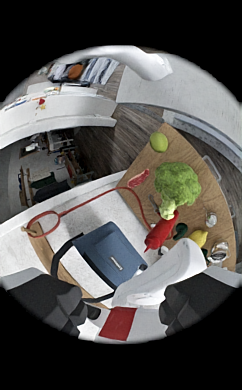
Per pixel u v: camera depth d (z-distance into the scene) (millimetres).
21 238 223
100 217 450
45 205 339
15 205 1225
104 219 454
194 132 557
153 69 105
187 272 57
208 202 233
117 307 56
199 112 161
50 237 302
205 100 110
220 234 206
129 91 281
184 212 315
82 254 217
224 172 552
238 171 402
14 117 270
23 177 1543
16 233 216
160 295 62
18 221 237
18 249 188
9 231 190
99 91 1109
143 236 495
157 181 239
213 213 204
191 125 526
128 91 283
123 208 530
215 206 214
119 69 585
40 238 265
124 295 111
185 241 100
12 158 1485
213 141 459
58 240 314
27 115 409
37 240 254
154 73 129
